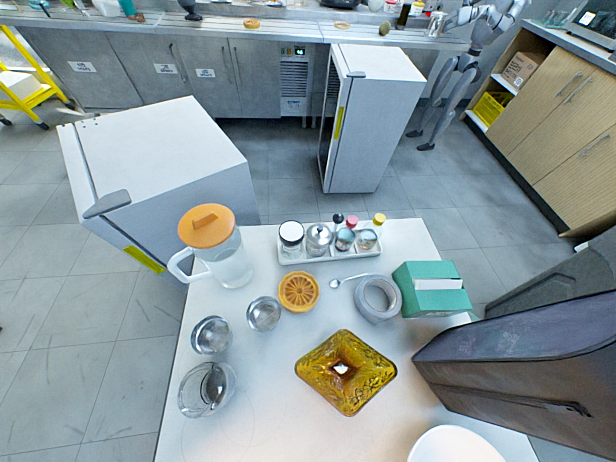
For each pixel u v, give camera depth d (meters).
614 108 1.384
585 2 1.550
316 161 2.001
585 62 1.503
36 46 1.489
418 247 0.661
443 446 0.403
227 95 1.869
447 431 0.386
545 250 1.638
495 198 1.910
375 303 0.557
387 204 1.774
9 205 1.503
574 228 1.607
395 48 1.339
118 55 1.626
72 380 1.015
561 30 1.737
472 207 1.828
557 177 1.690
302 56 1.733
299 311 0.512
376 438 0.415
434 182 1.965
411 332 0.525
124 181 0.594
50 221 1.459
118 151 0.657
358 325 0.524
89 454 0.890
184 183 0.607
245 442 0.398
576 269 0.852
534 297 0.997
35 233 1.404
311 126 2.292
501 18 1.299
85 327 1.136
